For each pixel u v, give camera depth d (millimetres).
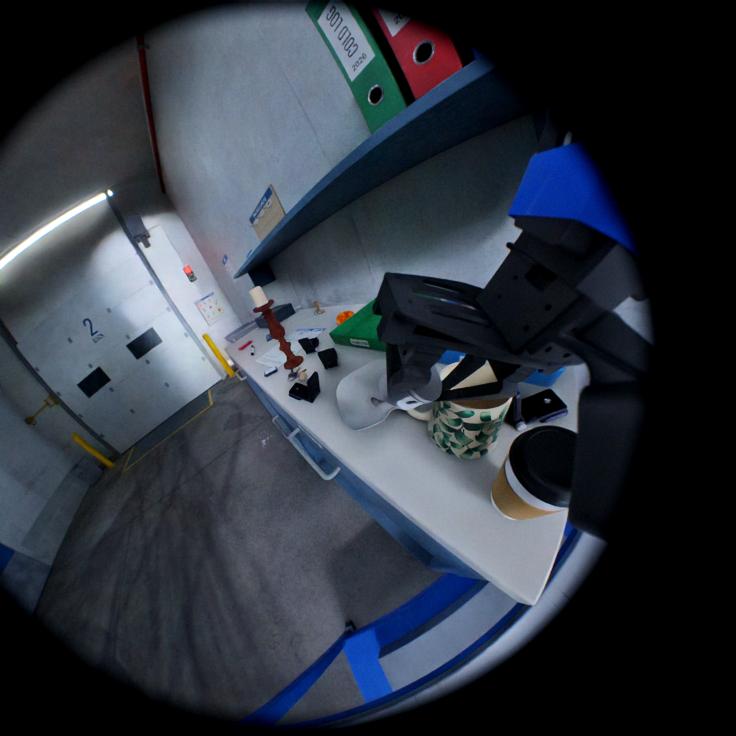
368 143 211
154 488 1626
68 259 1769
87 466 2233
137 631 450
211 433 2101
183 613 557
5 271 1219
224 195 1142
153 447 2458
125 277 2275
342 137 394
